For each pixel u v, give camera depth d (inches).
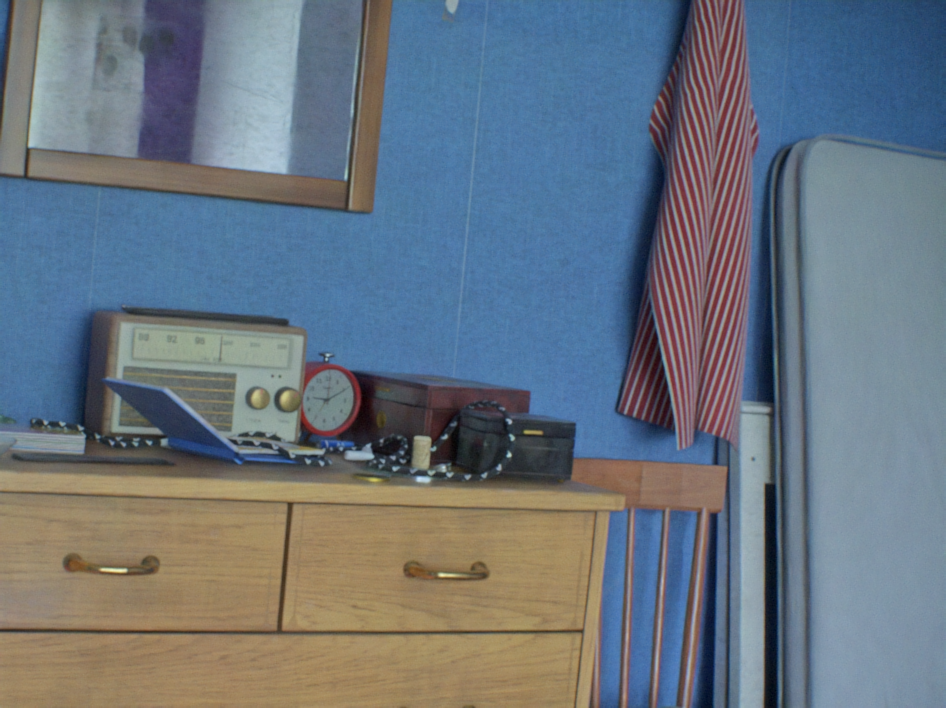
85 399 93.30
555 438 87.08
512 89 102.08
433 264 101.02
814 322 106.12
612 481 103.89
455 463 91.25
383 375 94.84
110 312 88.51
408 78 99.29
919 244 110.12
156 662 77.02
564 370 105.26
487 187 102.00
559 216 104.15
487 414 87.16
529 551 84.31
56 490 73.87
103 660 75.99
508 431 85.60
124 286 93.61
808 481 104.49
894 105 114.12
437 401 90.43
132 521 75.97
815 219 106.93
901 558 106.79
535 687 85.20
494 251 102.57
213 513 77.48
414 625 82.12
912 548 107.29
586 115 104.30
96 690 75.98
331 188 97.08
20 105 89.46
